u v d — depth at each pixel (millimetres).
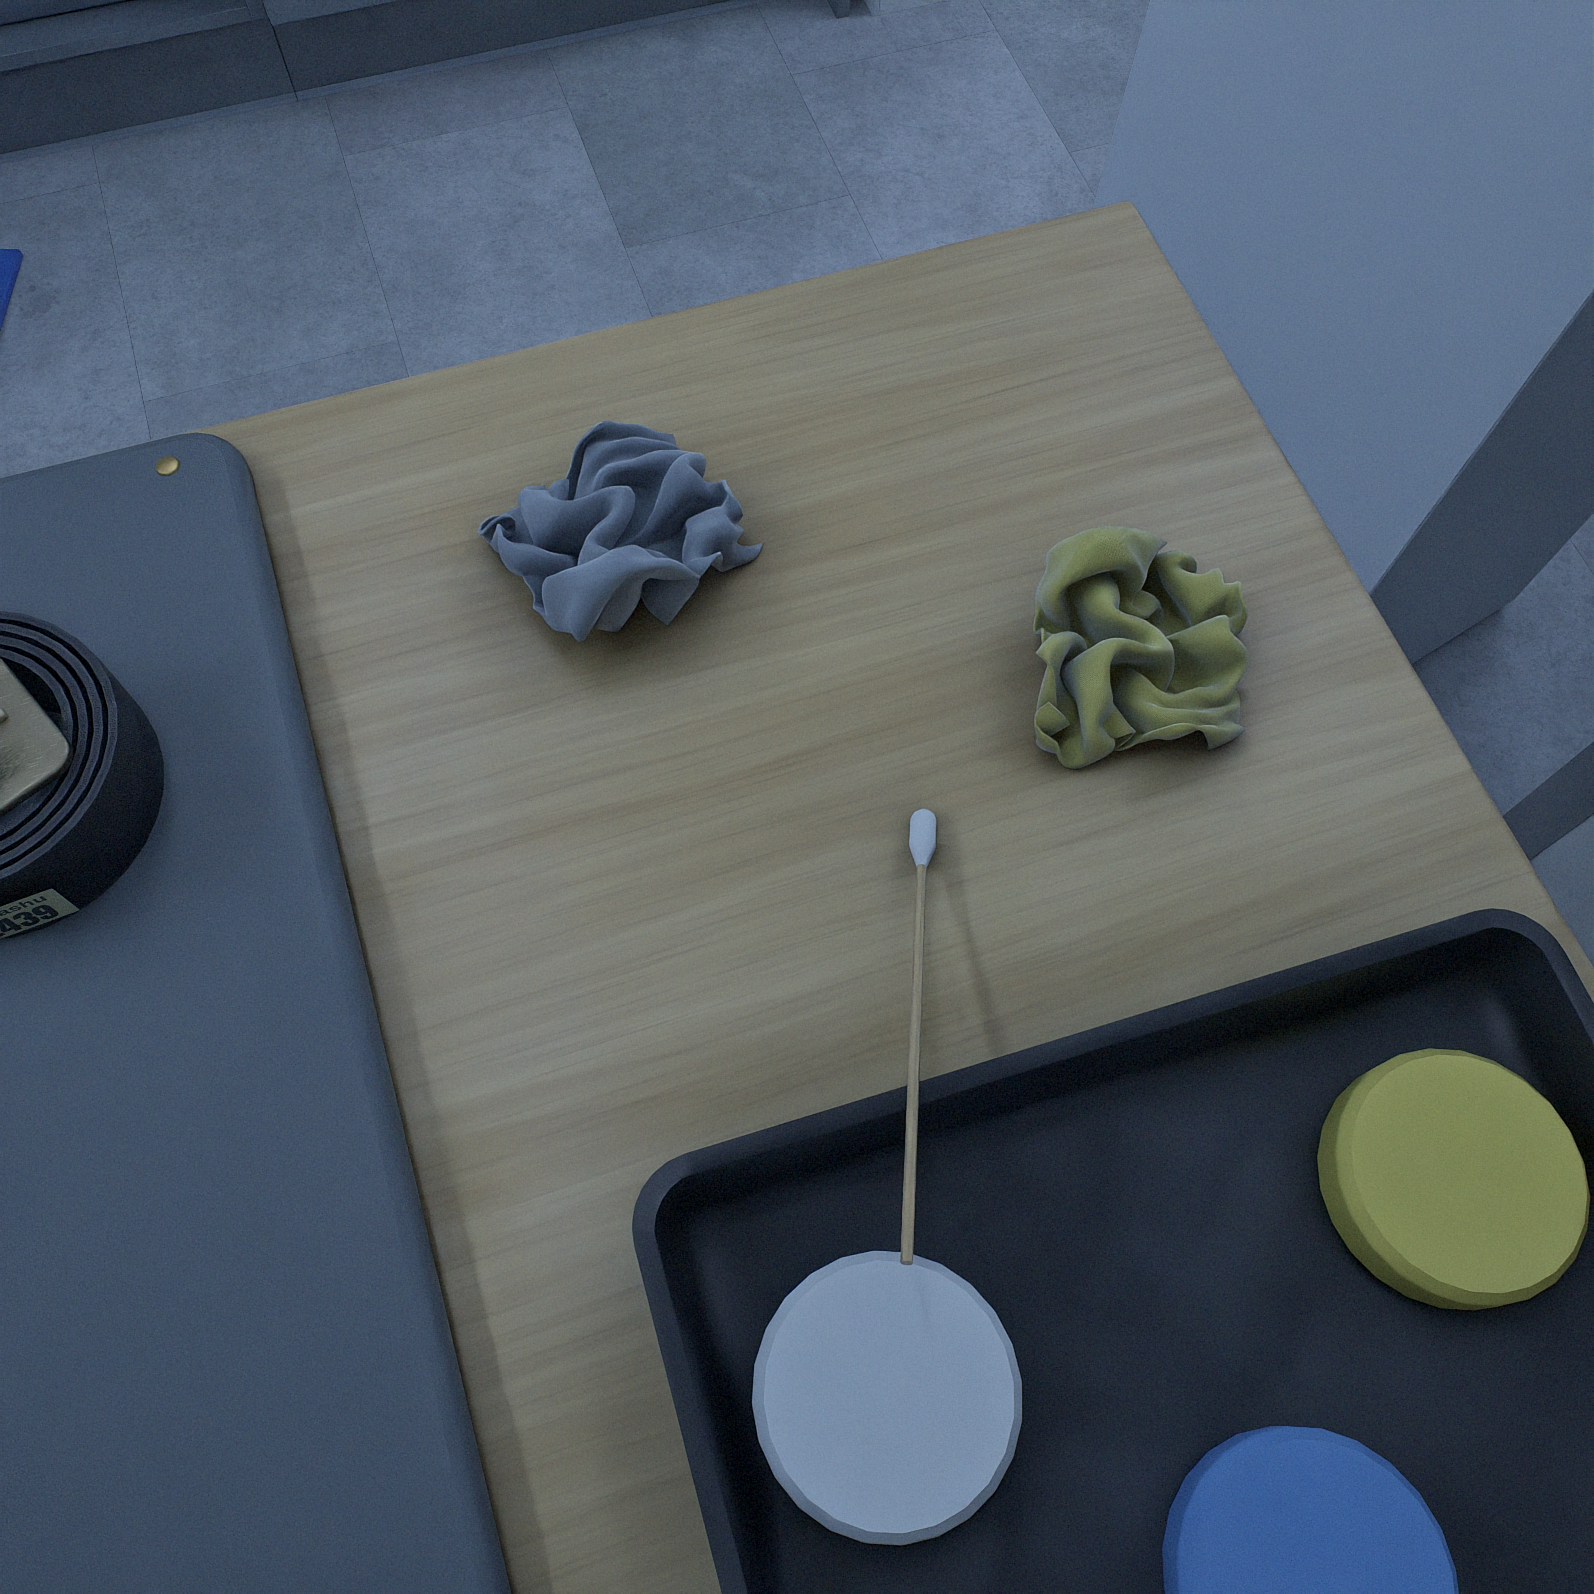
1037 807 453
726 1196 392
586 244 1747
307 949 413
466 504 497
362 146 1807
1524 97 813
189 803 431
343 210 1760
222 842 426
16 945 411
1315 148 962
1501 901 444
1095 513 502
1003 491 505
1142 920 438
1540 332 881
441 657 471
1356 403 1047
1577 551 1591
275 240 1737
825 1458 349
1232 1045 416
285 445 505
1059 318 539
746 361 526
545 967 427
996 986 428
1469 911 442
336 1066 399
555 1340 383
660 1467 371
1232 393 526
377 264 1725
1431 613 1344
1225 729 450
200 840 426
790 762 458
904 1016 423
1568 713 1504
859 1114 381
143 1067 397
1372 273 973
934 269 548
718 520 471
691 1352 360
